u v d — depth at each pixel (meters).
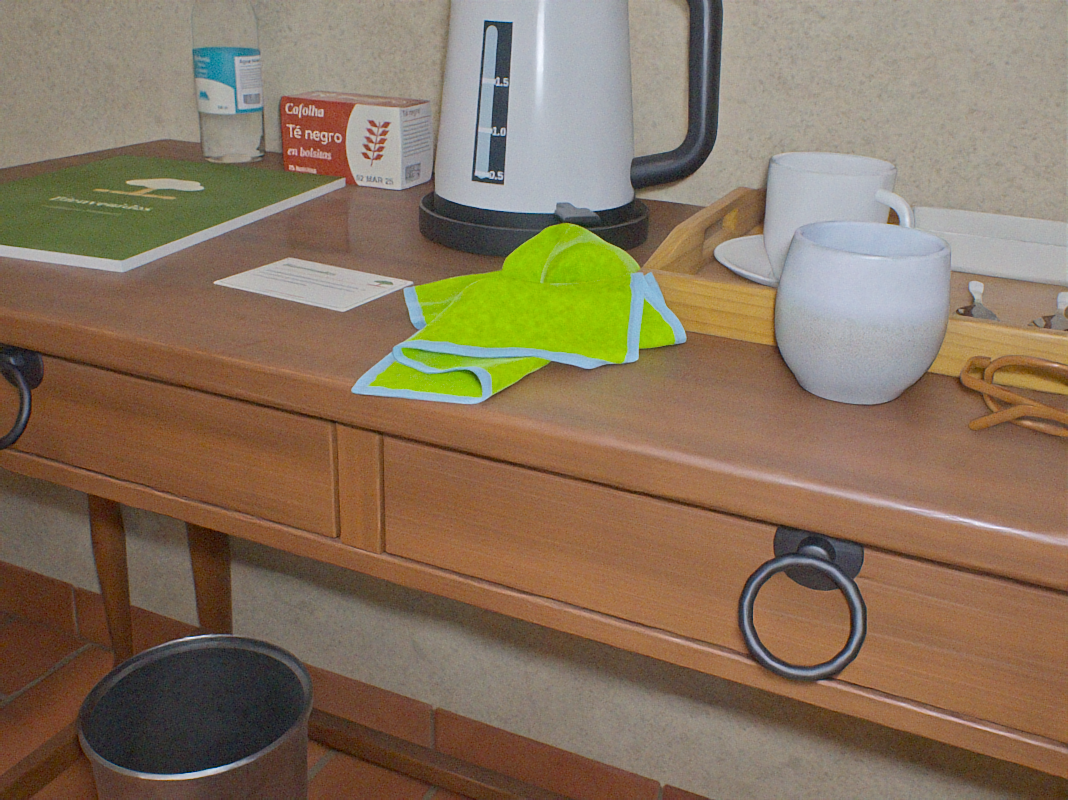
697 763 1.213
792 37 0.915
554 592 0.579
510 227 0.782
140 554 1.494
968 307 0.641
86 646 1.595
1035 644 0.478
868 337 0.515
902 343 0.517
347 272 0.733
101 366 0.667
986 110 0.872
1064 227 0.790
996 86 0.864
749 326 0.627
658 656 0.565
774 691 0.543
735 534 0.522
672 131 0.985
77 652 1.581
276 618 1.422
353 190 0.983
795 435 0.509
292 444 0.623
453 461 0.578
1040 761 0.496
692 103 0.788
